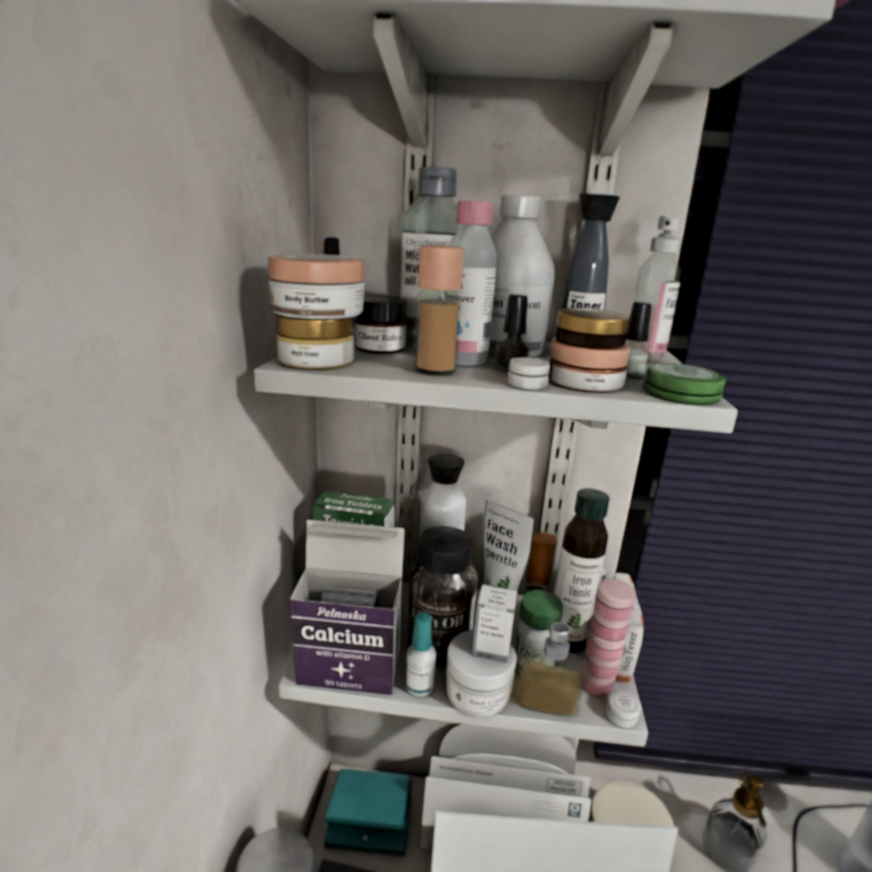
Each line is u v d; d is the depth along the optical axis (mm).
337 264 399
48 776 267
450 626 555
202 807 440
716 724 813
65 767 279
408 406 623
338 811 725
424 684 531
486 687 502
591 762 889
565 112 510
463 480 662
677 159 513
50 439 254
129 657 329
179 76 322
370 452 663
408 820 783
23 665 247
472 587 555
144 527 334
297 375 420
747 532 681
